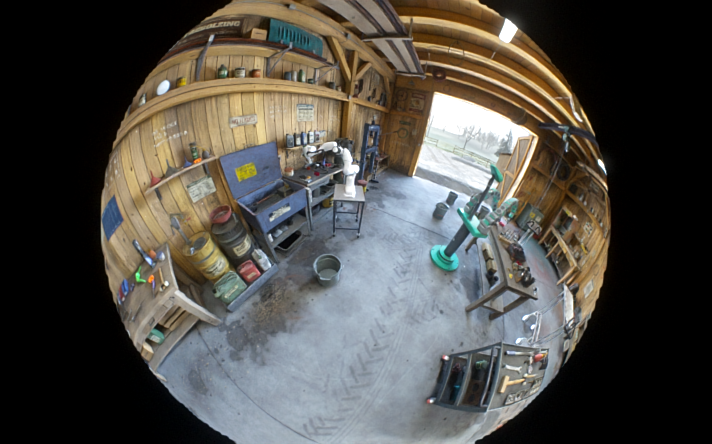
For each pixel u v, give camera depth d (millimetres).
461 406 359
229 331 1000
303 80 1404
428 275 1913
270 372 814
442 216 2989
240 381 628
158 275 516
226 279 1148
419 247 2345
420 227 2778
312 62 1246
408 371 955
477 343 1082
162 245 730
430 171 6185
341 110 2493
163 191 669
